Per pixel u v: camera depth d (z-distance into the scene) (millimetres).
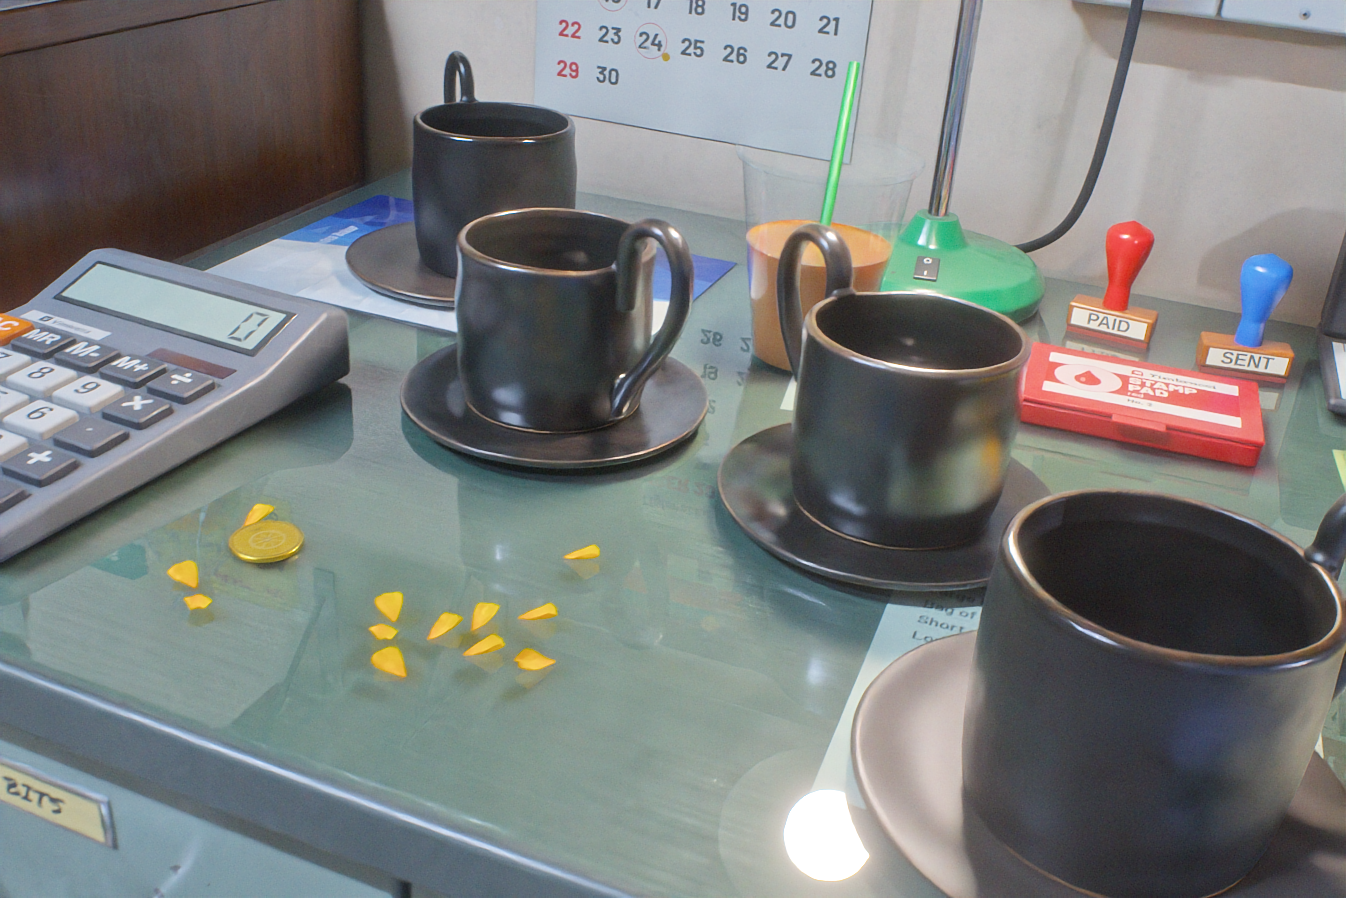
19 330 585
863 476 493
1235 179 778
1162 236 808
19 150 696
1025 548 377
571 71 912
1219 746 321
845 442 491
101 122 745
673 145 907
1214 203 788
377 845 386
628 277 546
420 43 949
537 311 545
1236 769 326
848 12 824
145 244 801
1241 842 342
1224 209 787
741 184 900
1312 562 356
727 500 525
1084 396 621
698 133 895
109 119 750
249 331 586
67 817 479
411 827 377
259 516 506
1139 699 319
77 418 524
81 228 750
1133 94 781
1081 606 404
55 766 471
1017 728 346
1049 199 825
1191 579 392
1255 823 340
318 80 922
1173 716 318
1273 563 369
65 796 473
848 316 539
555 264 622
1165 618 401
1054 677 331
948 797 383
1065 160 812
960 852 362
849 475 496
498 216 598
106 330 596
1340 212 763
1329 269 778
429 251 731
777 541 501
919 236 753
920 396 473
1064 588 399
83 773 466
